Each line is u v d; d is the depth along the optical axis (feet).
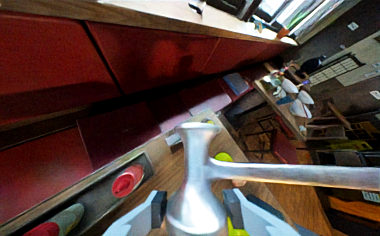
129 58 1.155
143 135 1.583
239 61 3.616
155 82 1.839
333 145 8.007
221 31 1.192
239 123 5.010
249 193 1.131
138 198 0.741
